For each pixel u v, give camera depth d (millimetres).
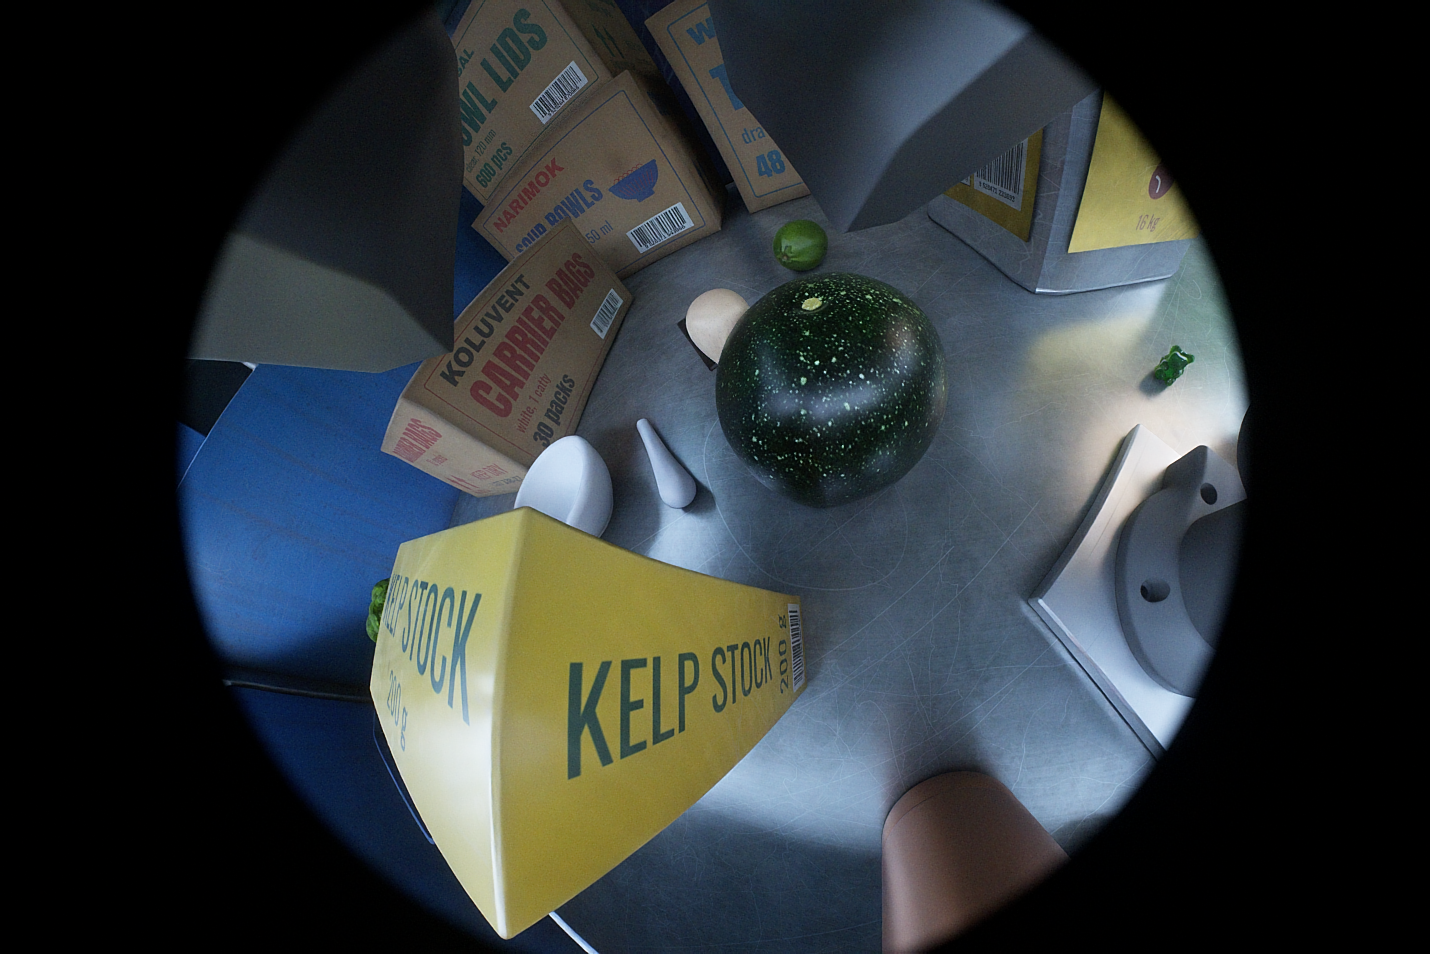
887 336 84
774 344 100
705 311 162
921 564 134
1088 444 101
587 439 341
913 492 154
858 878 57
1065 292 134
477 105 246
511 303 283
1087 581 72
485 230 465
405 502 417
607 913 70
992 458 135
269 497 181
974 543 123
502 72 205
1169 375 67
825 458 99
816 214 377
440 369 209
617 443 307
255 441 164
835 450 96
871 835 70
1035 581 96
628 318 470
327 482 279
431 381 200
